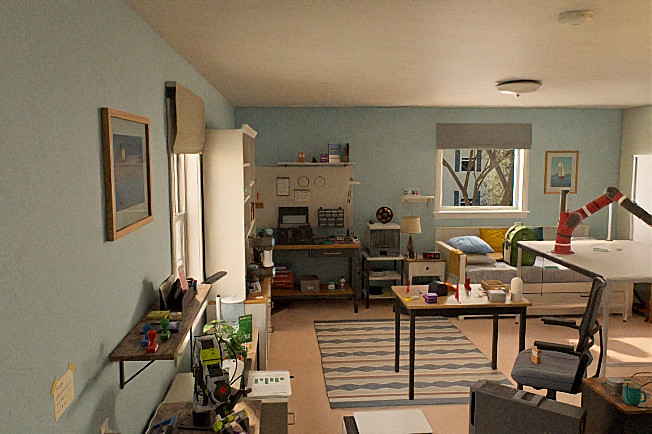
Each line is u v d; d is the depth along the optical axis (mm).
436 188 7033
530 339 5544
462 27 2501
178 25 2456
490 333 5729
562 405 3058
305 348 5295
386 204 7024
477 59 3359
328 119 6847
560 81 4399
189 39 2759
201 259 3850
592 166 7172
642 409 2777
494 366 4753
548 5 2129
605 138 7142
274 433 2576
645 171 5777
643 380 3130
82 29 1622
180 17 2312
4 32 1165
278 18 2330
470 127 6945
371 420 2903
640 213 4793
